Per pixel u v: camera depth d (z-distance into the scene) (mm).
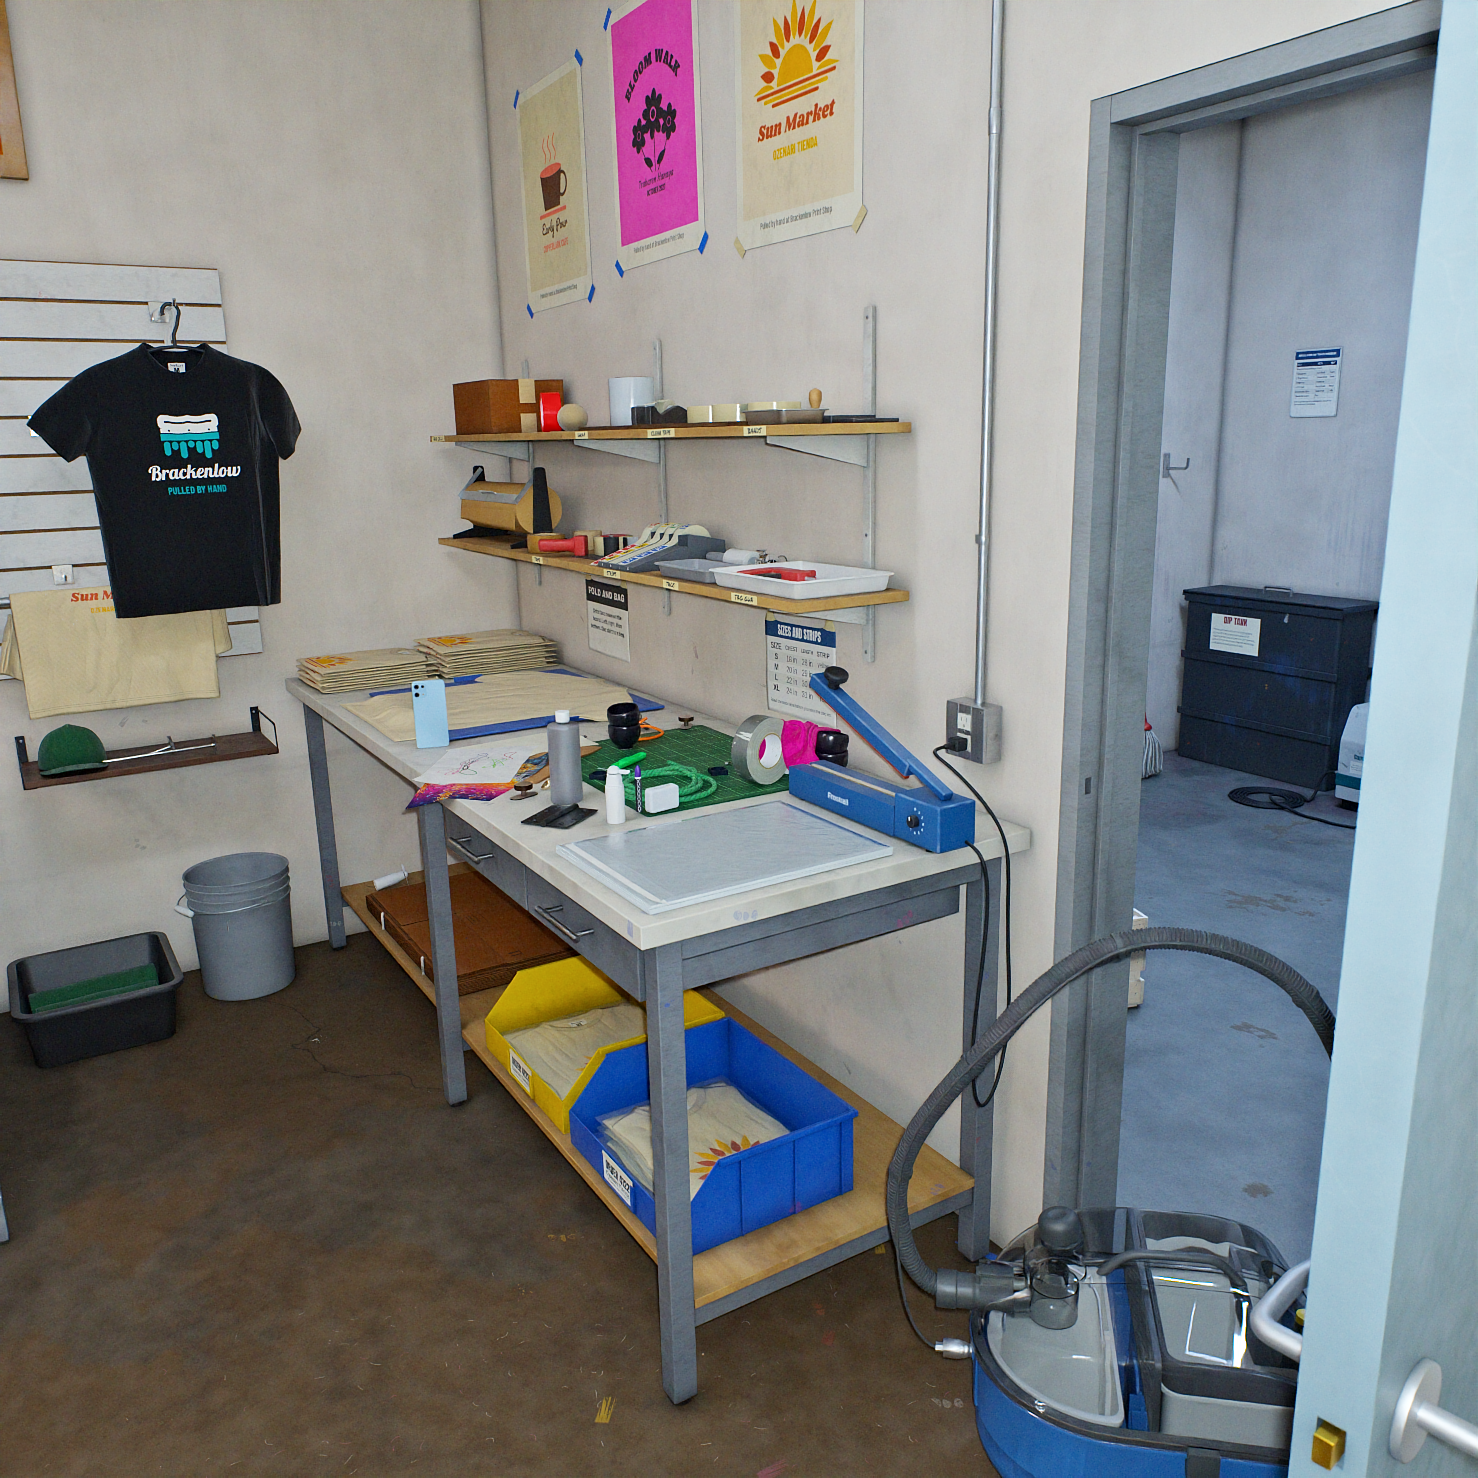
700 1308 2065
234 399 3361
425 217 3791
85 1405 2117
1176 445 5776
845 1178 2320
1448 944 670
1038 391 2053
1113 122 1851
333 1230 2571
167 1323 2310
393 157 3709
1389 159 5060
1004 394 2120
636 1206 2263
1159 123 1838
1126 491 2012
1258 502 5804
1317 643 5358
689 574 2628
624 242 3188
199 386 3315
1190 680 5957
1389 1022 675
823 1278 2392
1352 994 688
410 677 3688
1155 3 1757
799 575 2482
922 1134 1802
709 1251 2170
